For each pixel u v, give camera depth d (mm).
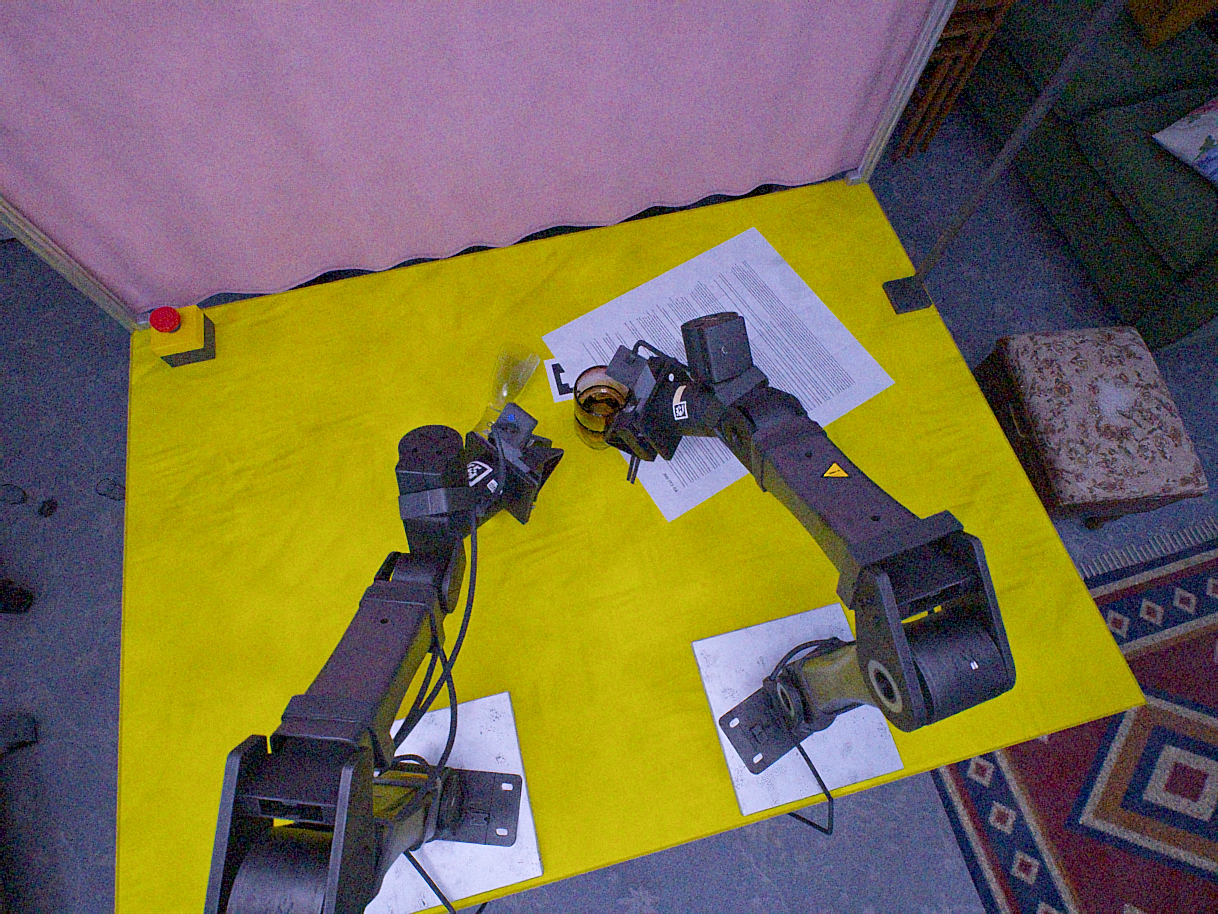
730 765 766
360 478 925
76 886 1392
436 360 1000
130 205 859
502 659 829
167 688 816
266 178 875
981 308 1964
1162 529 1696
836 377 986
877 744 774
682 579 869
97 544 1686
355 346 1010
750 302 1039
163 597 860
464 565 628
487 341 1013
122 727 798
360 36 727
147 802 767
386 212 970
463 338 1015
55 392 1859
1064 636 839
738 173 1081
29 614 1616
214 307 1039
